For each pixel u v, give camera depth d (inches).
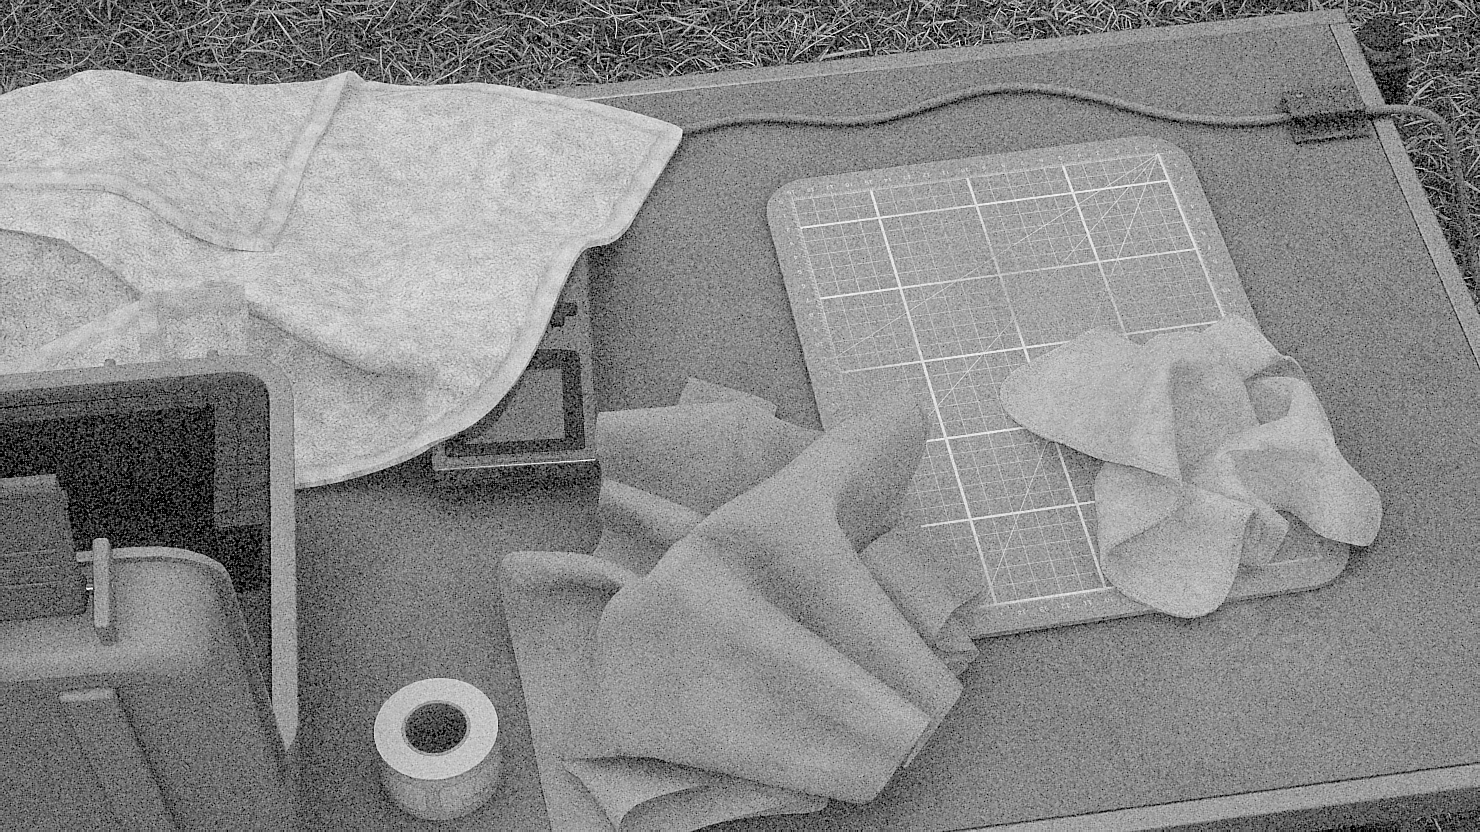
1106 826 47.58
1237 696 49.35
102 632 35.15
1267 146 58.53
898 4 97.91
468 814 47.78
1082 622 50.34
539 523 51.96
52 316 54.07
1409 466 52.81
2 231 54.03
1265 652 49.98
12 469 50.03
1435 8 97.69
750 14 97.00
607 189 57.37
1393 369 54.42
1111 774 48.28
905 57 60.37
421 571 51.23
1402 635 50.22
